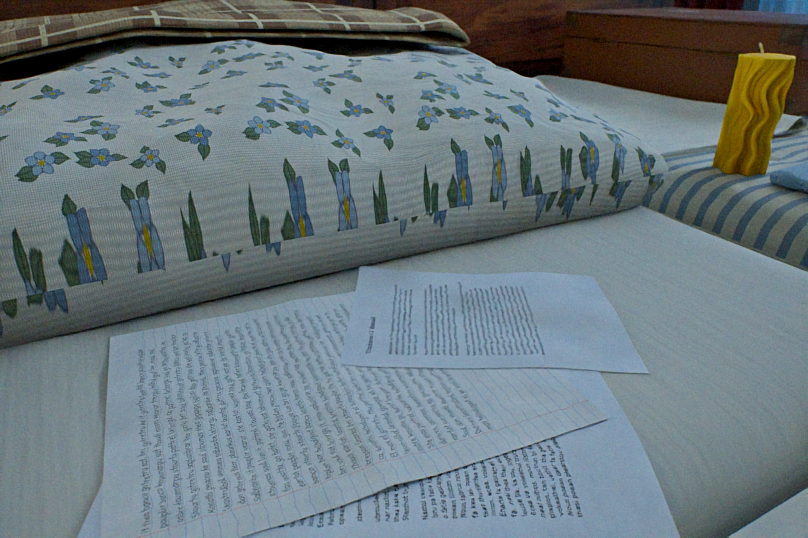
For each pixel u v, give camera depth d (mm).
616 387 387
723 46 1175
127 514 294
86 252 422
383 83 588
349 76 587
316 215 498
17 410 368
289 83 558
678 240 609
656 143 934
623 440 342
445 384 388
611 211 669
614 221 654
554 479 317
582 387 383
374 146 527
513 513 298
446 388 384
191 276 466
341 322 455
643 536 298
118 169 436
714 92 1212
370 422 352
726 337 442
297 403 371
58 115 484
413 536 284
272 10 784
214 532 284
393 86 585
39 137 439
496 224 598
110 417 356
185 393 377
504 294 496
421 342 432
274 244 487
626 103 1238
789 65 742
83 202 418
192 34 634
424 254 575
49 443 338
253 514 294
